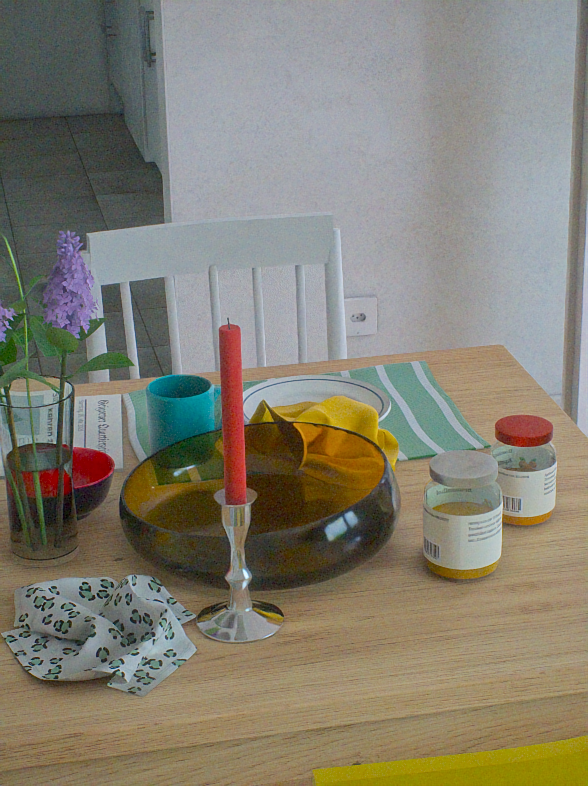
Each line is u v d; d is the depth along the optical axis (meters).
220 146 3.702
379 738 1.697
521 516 1.929
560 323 4.025
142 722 1.594
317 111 3.718
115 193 5.984
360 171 3.788
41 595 1.757
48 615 1.734
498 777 1.306
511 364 2.396
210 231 2.609
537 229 3.925
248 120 3.694
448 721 1.706
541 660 1.680
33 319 1.835
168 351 4.573
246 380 2.361
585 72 3.654
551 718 1.731
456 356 2.428
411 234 3.867
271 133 3.715
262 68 3.658
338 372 2.372
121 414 2.258
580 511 1.975
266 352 3.900
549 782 1.317
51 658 1.698
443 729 1.709
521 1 3.721
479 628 1.738
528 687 1.662
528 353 4.037
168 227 2.587
